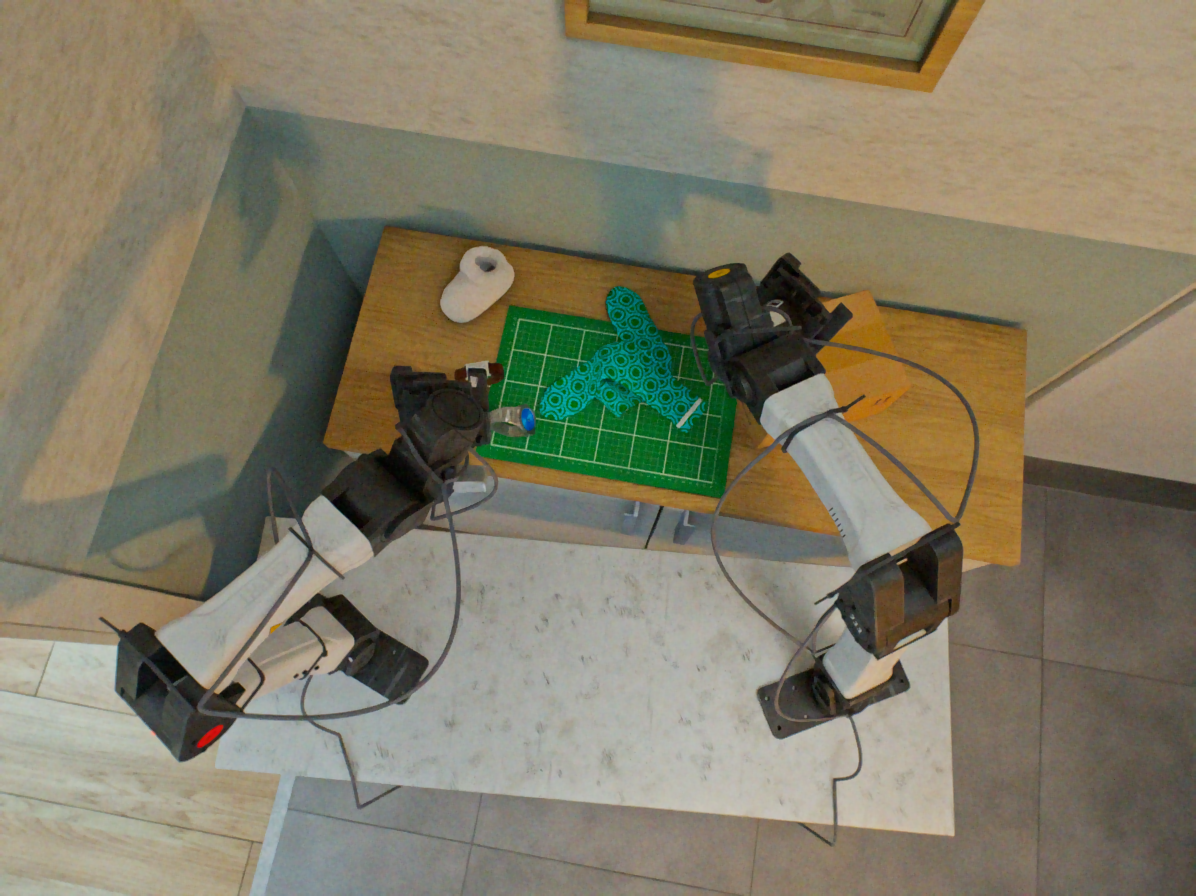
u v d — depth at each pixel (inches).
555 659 43.04
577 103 36.48
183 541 42.05
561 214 45.49
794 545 51.81
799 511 44.43
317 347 54.75
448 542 44.71
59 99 28.81
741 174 39.29
